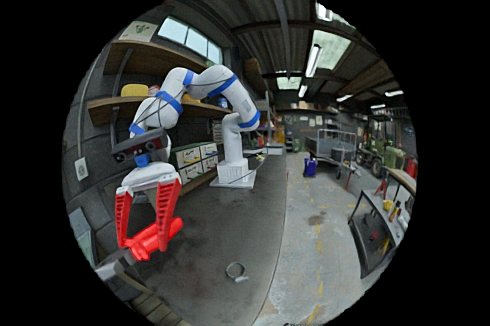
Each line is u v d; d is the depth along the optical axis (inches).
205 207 12.78
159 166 6.46
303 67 88.14
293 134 212.98
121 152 4.51
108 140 9.53
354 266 10.90
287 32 30.08
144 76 12.73
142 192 13.54
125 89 6.54
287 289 16.75
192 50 21.38
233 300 3.01
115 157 4.37
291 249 32.62
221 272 5.14
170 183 5.72
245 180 18.11
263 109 66.87
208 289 3.70
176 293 2.76
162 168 6.35
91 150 5.88
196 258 6.12
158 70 13.67
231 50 44.58
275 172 22.29
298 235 38.55
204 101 34.07
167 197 5.03
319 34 23.80
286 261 27.95
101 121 6.34
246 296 3.29
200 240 7.96
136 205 11.73
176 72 7.91
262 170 24.04
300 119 196.81
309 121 189.98
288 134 196.99
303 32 30.46
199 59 26.34
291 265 25.69
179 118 25.87
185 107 18.77
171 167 6.72
